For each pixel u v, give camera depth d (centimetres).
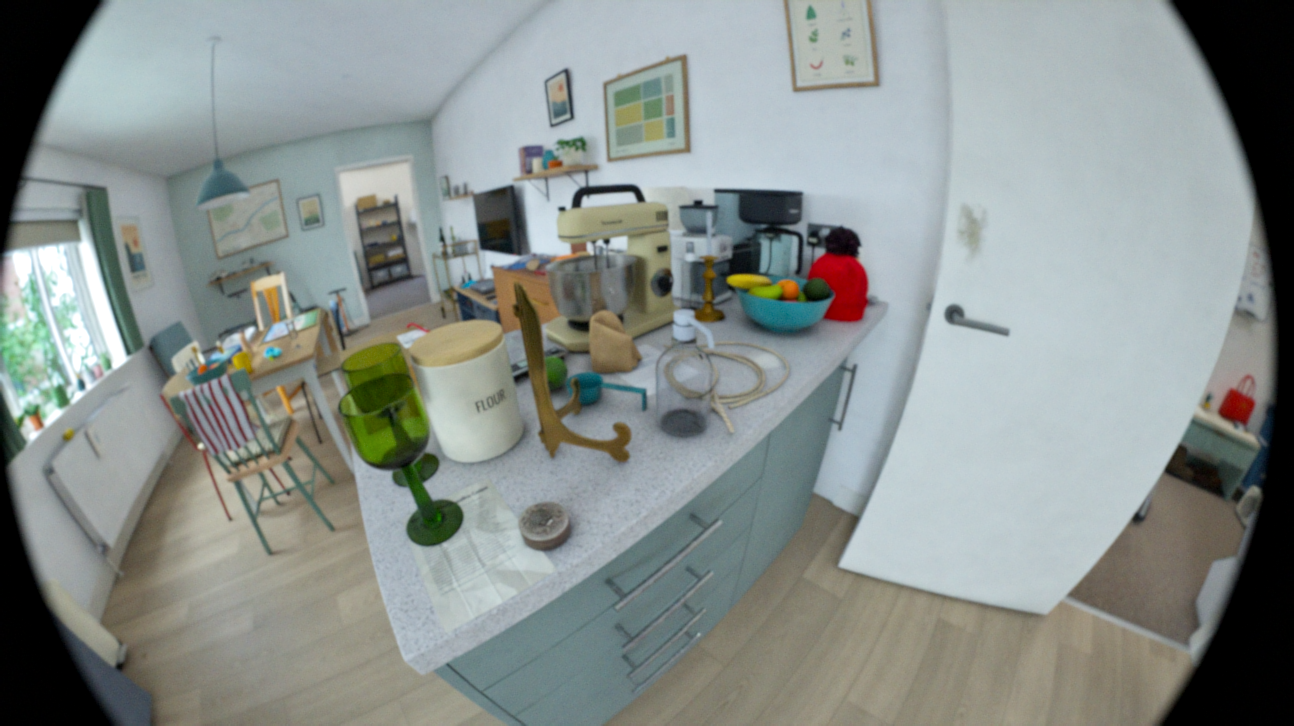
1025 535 68.4
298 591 97.4
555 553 34.7
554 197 230.8
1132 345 39.8
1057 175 42.5
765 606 104.9
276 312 230.8
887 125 84.9
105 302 95.7
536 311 39.7
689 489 44.5
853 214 104.4
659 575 42.7
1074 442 54.9
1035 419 61.3
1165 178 23.3
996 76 42.3
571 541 36.1
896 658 76.9
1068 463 56.8
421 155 408.3
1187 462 74.3
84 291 82.0
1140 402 40.0
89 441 64.9
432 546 34.5
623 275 77.2
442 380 42.0
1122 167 30.8
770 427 56.9
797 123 106.1
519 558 33.9
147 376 147.1
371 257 622.2
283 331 171.1
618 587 41.3
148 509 104.2
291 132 263.8
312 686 65.6
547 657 39.5
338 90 215.4
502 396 47.6
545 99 203.7
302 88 182.4
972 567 81.7
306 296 359.6
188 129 136.8
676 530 50.6
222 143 198.6
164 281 190.3
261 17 82.9
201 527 109.4
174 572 79.2
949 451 78.5
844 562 110.8
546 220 247.2
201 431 81.2
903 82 75.3
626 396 62.7
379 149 368.0
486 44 216.7
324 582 104.7
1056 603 62.7
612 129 170.1
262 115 191.8
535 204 252.0
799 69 95.8
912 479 87.4
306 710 57.4
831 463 139.9
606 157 182.0
